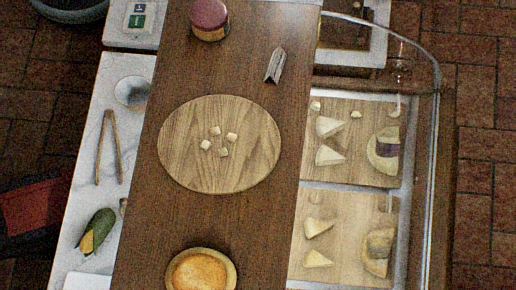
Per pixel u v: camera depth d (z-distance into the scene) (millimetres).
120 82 1916
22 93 2988
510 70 2964
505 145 2859
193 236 1469
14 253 2324
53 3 2894
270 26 1621
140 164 1522
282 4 1638
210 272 1338
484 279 2690
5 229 2315
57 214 2303
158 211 1488
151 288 1437
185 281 1333
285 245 1458
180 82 1582
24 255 2476
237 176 1492
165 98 1570
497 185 2807
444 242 1919
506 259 2712
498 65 2974
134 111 1955
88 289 1826
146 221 1482
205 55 1602
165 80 1584
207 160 1505
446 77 2961
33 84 3000
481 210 2776
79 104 2965
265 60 1594
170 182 1508
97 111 2002
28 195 2329
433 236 1925
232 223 1475
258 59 1595
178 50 1607
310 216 1951
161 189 1503
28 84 3001
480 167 2832
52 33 3076
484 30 3027
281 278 1436
